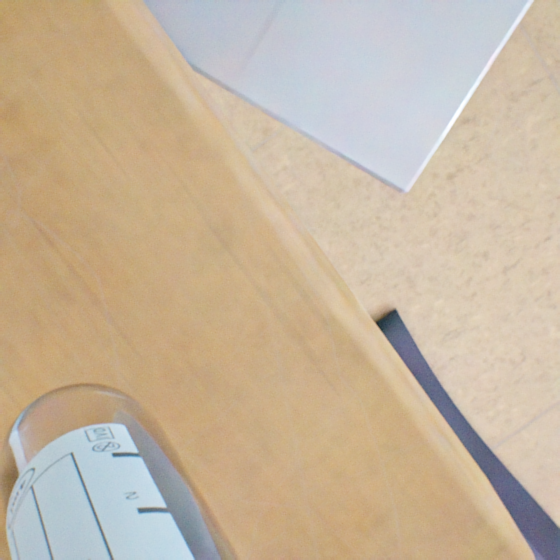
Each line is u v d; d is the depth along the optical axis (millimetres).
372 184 1011
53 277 191
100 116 185
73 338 195
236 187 191
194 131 188
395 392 207
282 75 365
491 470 1108
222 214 192
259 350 200
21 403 197
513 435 1104
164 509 82
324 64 365
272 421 205
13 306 192
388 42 366
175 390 200
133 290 194
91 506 84
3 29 179
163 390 200
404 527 215
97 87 183
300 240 197
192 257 194
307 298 199
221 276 195
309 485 209
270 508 210
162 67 184
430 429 210
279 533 211
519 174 1028
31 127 184
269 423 205
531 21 989
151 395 200
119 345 196
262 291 197
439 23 367
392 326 1049
